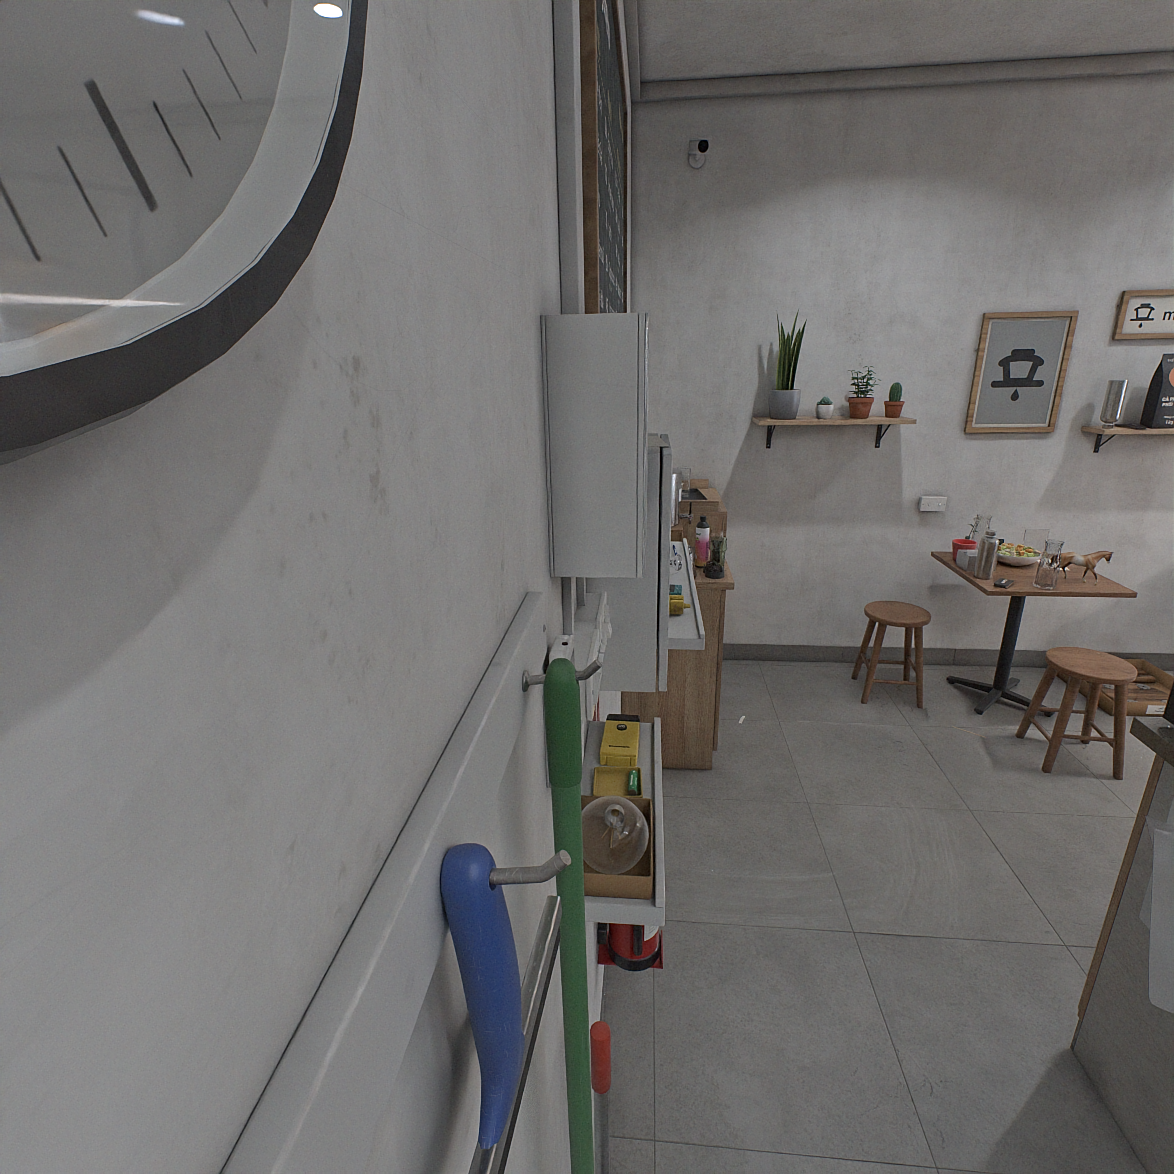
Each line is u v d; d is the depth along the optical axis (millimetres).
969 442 3214
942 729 2981
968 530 3352
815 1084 1539
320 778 208
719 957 1869
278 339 181
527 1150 598
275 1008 184
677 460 3377
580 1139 609
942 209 2908
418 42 285
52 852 114
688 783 2636
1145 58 2639
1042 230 2898
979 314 3029
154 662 137
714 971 1827
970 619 3502
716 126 2888
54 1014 115
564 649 652
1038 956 1854
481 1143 304
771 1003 1734
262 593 175
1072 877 2130
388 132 254
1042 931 1934
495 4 421
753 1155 1404
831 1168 1379
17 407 66
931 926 1958
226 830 161
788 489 3371
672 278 3103
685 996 1757
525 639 474
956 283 2997
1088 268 2928
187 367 90
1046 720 3038
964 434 3204
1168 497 3208
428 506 306
